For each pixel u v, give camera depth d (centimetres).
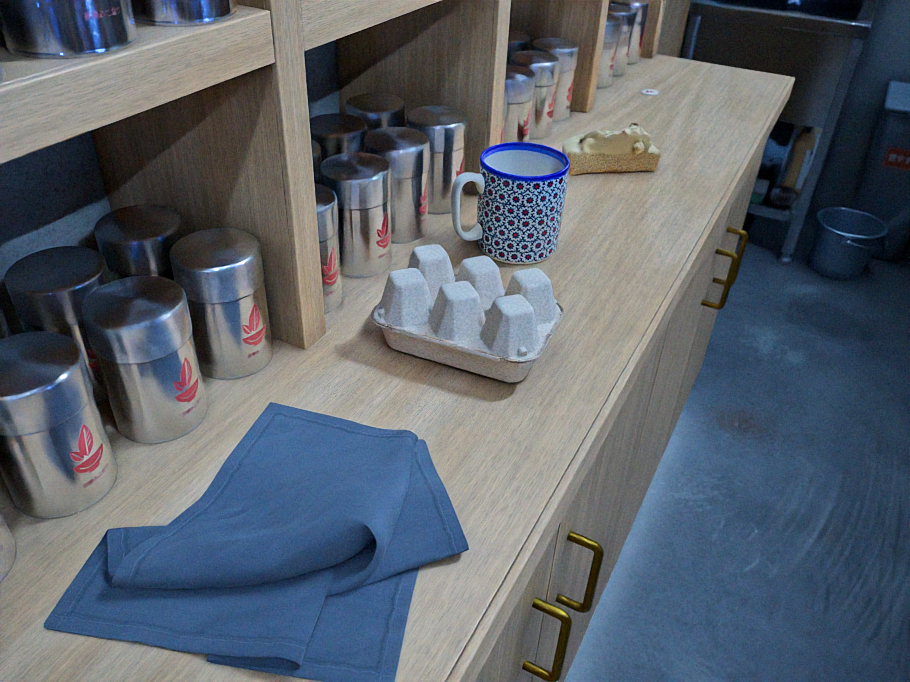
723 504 147.5
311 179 57.6
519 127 97.7
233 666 41.0
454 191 73.8
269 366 62.5
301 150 55.4
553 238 77.1
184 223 63.4
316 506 46.5
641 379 83.6
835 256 214.9
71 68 37.3
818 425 167.3
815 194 254.1
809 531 142.7
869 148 239.3
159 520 49.1
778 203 219.6
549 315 62.5
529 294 61.1
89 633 42.3
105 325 48.7
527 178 71.5
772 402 173.3
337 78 91.4
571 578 82.1
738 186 99.9
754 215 252.1
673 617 126.6
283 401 59.0
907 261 229.9
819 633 125.1
